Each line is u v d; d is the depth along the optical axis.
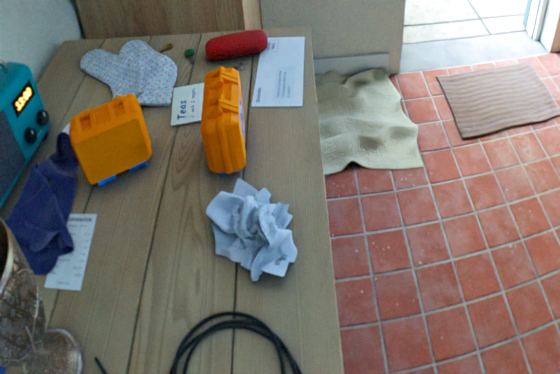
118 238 0.553
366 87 1.990
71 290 0.468
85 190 0.620
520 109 1.817
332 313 0.477
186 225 0.585
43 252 0.504
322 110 1.876
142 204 0.611
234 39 0.926
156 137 0.736
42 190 0.581
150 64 0.904
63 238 0.511
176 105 0.804
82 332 0.421
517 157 1.594
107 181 0.639
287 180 0.663
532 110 1.803
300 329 0.460
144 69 0.893
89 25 1.135
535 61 2.115
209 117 0.618
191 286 0.503
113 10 1.123
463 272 1.216
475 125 1.763
